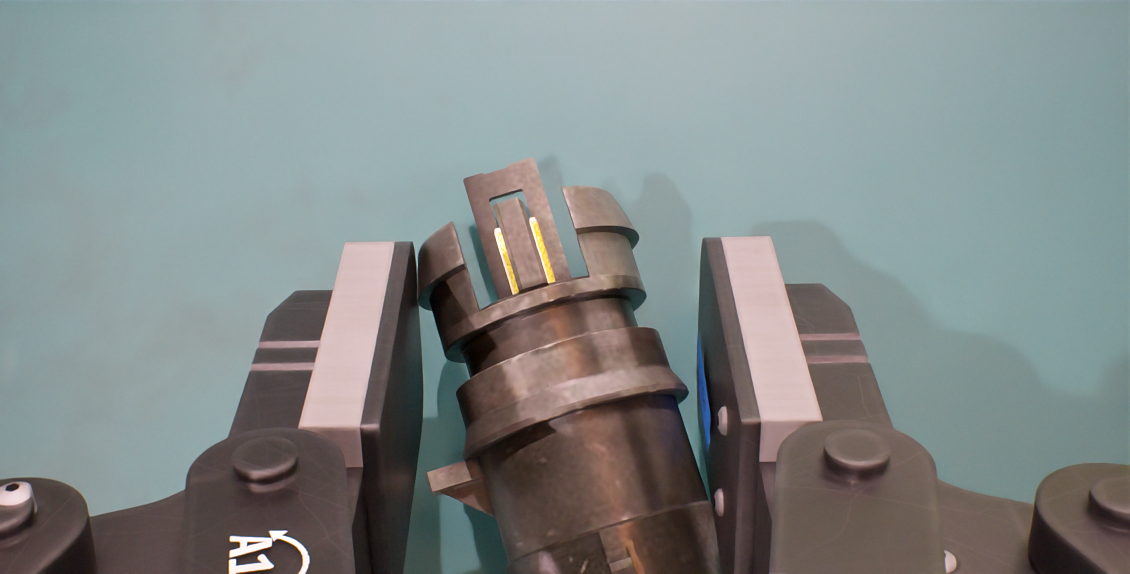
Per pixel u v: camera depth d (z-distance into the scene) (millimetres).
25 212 185
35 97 189
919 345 173
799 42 184
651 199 180
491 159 183
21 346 181
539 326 153
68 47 190
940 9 183
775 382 133
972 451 170
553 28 186
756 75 183
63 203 185
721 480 145
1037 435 170
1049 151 178
